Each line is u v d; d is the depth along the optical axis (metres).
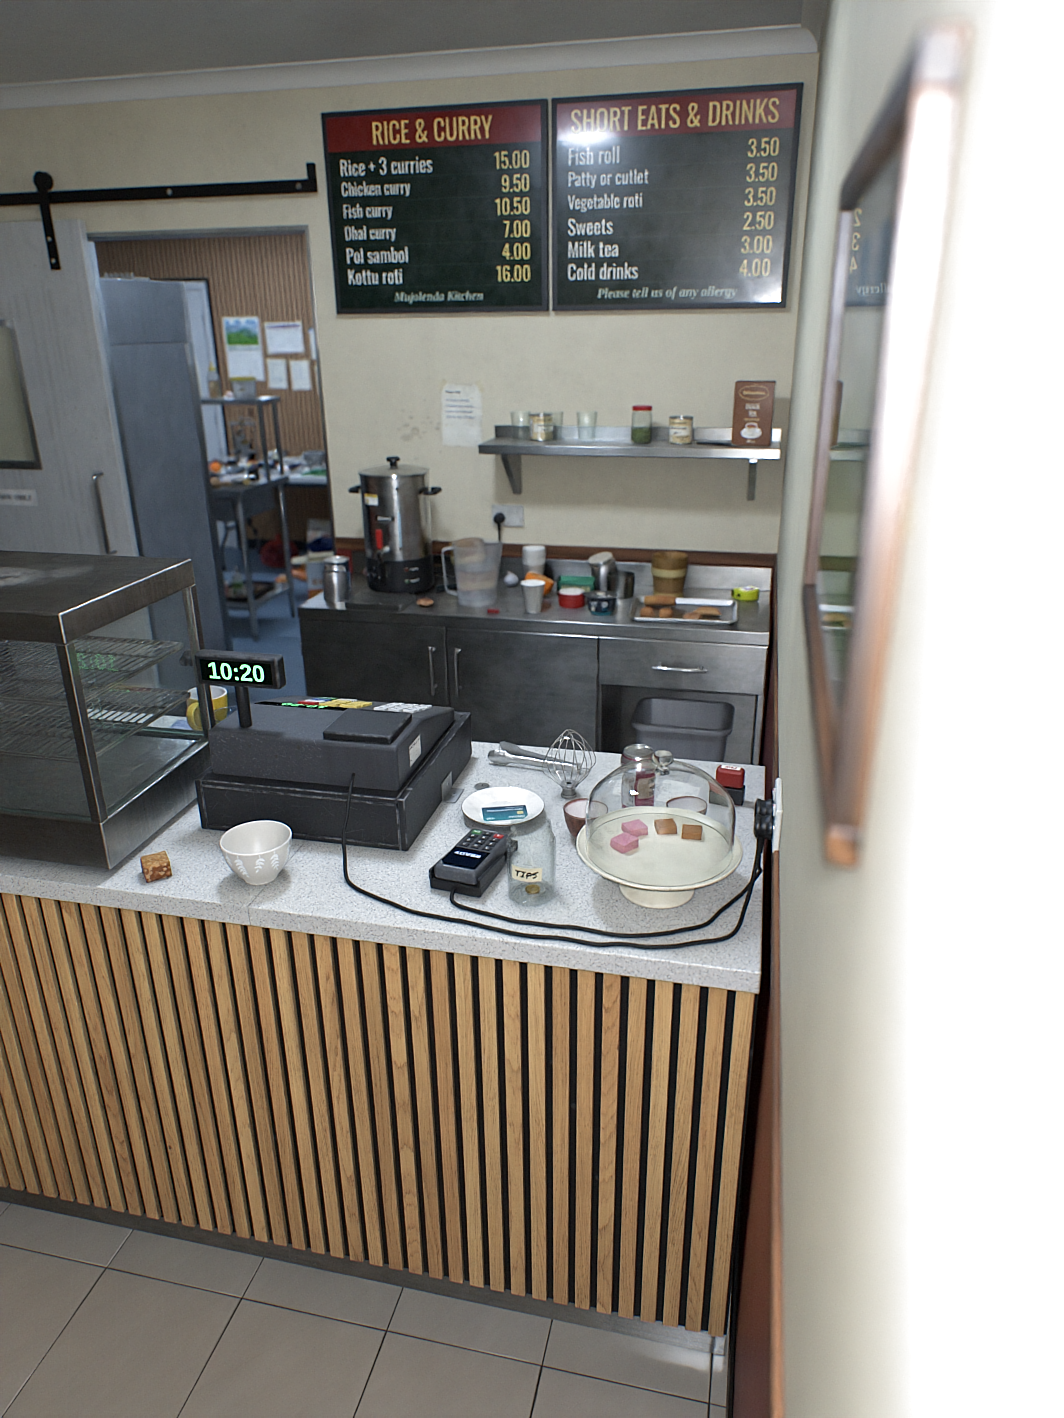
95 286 3.656
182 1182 1.916
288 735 1.768
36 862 1.735
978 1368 0.236
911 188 0.409
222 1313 1.900
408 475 3.204
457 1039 1.634
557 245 3.097
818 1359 0.544
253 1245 2.005
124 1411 1.731
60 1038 1.844
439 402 3.398
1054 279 0.242
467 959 1.553
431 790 1.860
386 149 3.109
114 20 2.603
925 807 0.356
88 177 3.391
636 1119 1.594
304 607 3.252
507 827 1.832
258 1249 2.006
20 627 1.535
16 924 1.759
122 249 7.571
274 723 1.822
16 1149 1.999
